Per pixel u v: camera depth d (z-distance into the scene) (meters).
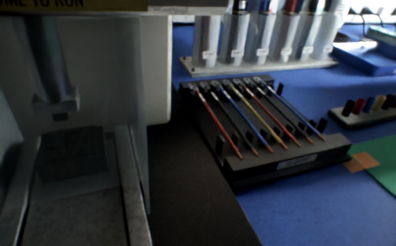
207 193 0.260
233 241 0.220
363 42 0.788
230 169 0.278
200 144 0.320
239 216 0.241
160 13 0.131
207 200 0.253
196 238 0.219
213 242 0.218
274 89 0.476
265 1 0.491
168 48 0.282
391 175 0.321
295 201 0.276
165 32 0.269
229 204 0.251
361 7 0.961
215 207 0.247
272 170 0.298
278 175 0.298
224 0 0.134
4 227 0.192
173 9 0.130
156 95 0.310
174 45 0.633
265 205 0.268
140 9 0.122
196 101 0.414
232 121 0.340
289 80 0.530
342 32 0.914
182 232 0.222
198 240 0.218
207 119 0.376
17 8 0.104
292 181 0.300
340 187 0.299
